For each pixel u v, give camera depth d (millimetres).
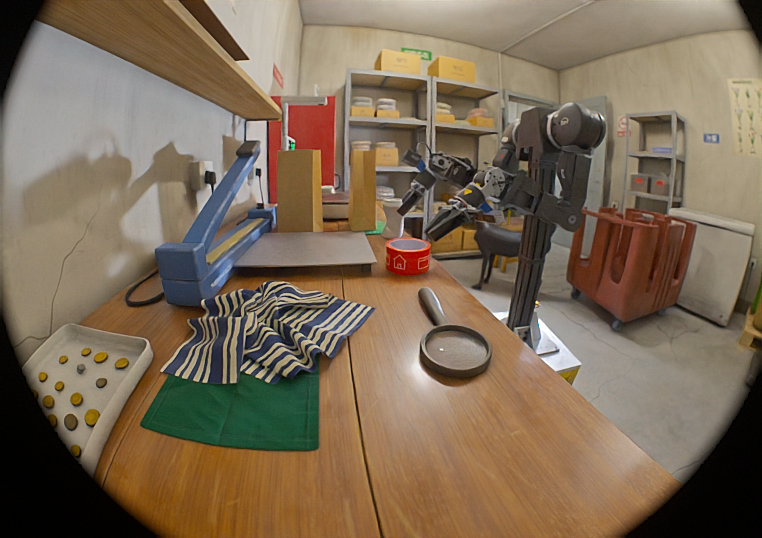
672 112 1447
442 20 2374
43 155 138
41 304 117
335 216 946
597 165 2634
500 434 153
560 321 1523
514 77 3118
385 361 253
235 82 551
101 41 193
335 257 499
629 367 931
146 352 177
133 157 365
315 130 1507
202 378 185
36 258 123
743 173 895
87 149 235
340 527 80
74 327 153
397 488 113
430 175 723
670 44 1435
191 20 262
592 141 472
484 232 2051
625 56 2092
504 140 794
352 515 90
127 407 115
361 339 290
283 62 1737
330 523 82
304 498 98
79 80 184
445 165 727
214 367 197
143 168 401
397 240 553
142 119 380
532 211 529
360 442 153
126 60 286
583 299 1777
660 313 1290
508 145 779
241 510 75
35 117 108
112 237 305
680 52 1346
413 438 158
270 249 525
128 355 175
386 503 101
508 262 2437
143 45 264
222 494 82
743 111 771
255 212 719
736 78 743
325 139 1530
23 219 102
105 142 279
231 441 130
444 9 2152
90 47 184
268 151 1509
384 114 2397
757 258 695
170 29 252
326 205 934
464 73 2503
